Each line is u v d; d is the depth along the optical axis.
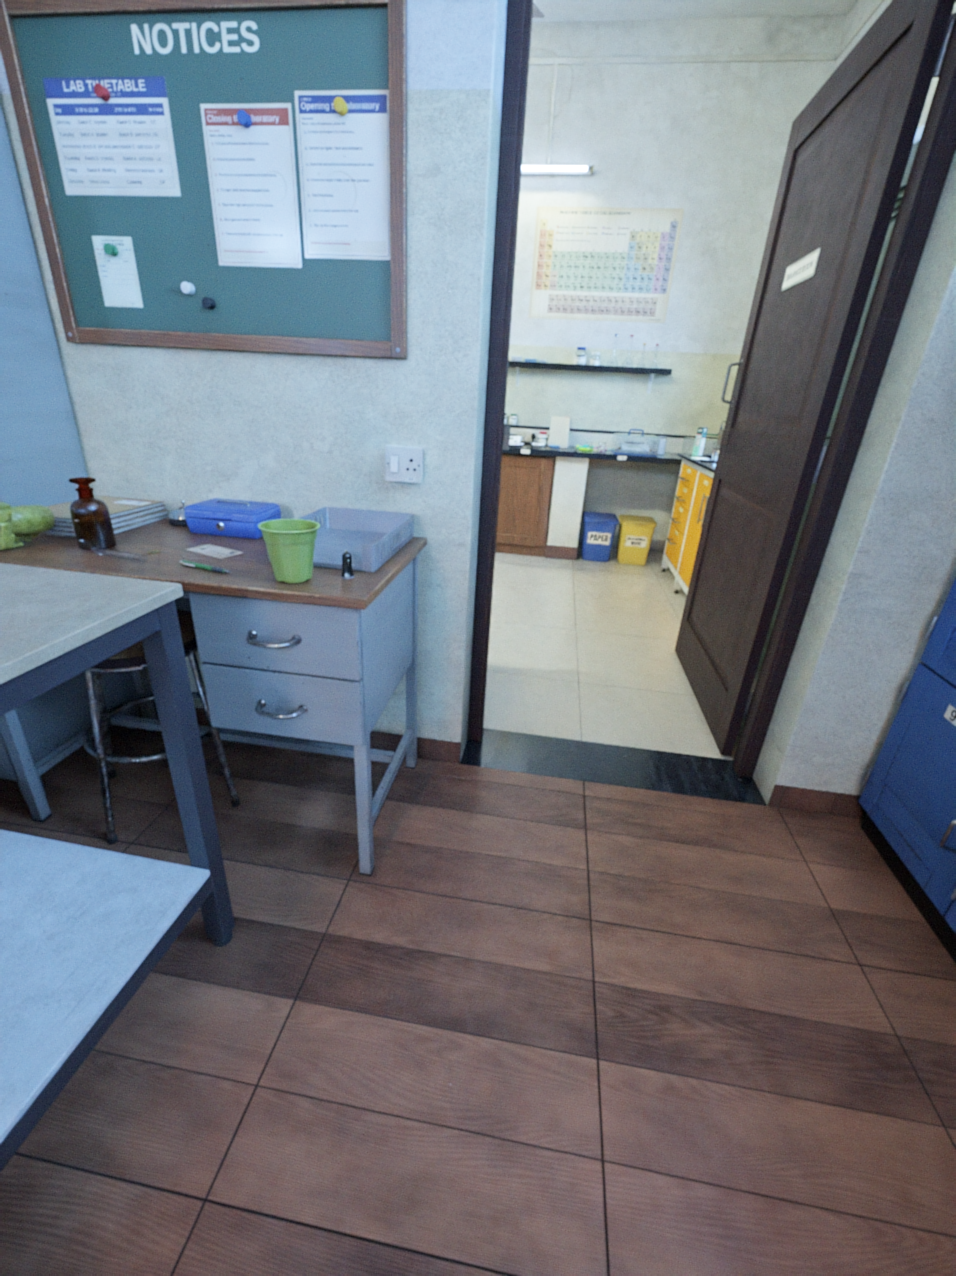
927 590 1.371
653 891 1.372
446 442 1.404
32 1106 0.733
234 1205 0.810
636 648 2.736
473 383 1.338
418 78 1.124
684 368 4.041
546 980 1.148
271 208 1.243
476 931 1.244
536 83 3.530
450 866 1.412
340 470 1.474
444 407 1.371
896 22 1.283
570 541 4.141
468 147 1.156
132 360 1.441
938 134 1.141
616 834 1.547
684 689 2.365
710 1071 1.006
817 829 1.608
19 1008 0.828
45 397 1.426
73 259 1.351
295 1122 0.904
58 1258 0.752
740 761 1.808
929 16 1.154
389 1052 1.007
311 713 1.171
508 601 3.269
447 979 1.139
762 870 1.454
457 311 1.282
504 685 2.313
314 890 1.323
